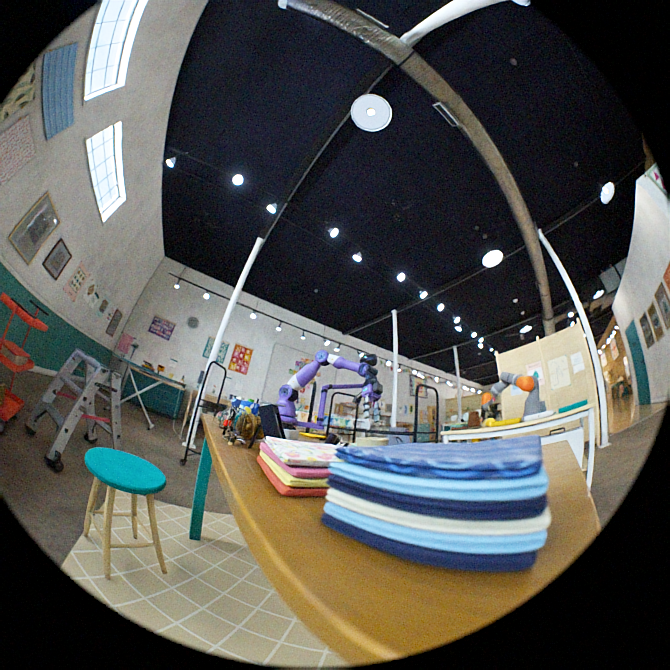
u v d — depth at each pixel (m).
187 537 0.482
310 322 7.391
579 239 2.144
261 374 5.744
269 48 1.337
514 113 1.243
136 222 3.065
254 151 2.748
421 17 0.651
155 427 2.392
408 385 8.841
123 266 3.232
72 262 1.642
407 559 0.062
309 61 1.506
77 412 0.606
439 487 0.087
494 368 10.012
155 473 0.462
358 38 0.871
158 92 1.455
